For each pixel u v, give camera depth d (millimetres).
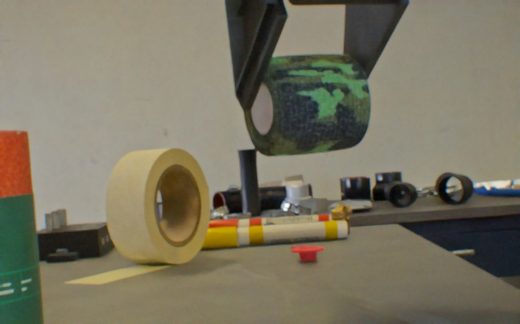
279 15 415
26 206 311
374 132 3142
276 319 439
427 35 3134
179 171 700
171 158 687
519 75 3134
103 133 3148
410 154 3142
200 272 633
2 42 3144
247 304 488
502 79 3135
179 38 3139
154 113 3145
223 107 3143
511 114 3137
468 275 530
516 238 2373
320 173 3146
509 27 3131
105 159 3149
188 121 3145
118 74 3143
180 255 690
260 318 445
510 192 2614
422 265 586
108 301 534
